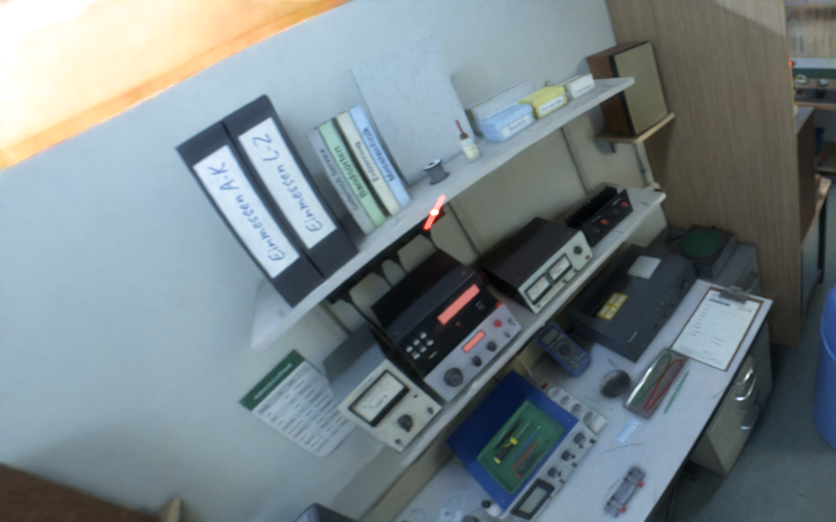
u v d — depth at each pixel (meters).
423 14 0.763
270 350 0.500
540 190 1.205
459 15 0.850
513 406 0.940
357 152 0.526
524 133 0.825
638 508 0.780
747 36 1.118
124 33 0.495
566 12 1.162
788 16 3.100
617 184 1.400
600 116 1.393
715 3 1.104
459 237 0.965
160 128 0.289
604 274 1.417
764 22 1.063
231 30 1.193
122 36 0.496
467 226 0.972
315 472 0.544
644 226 1.736
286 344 0.537
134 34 0.543
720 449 1.210
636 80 1.230
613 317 1.223
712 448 1.167
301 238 0.412
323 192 0.623
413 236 0.808
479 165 0.715
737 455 1.429
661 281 1.333
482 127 0.809
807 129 1.387
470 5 0.870
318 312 0.608
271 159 0.359
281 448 0.480
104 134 0.204
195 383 0.334
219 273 0.408
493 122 0.788
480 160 0.740
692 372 1.129
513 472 0.759
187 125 0.335
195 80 0.335
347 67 0.628
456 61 0.875
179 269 0.332
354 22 0.616
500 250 0.979
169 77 0.988
